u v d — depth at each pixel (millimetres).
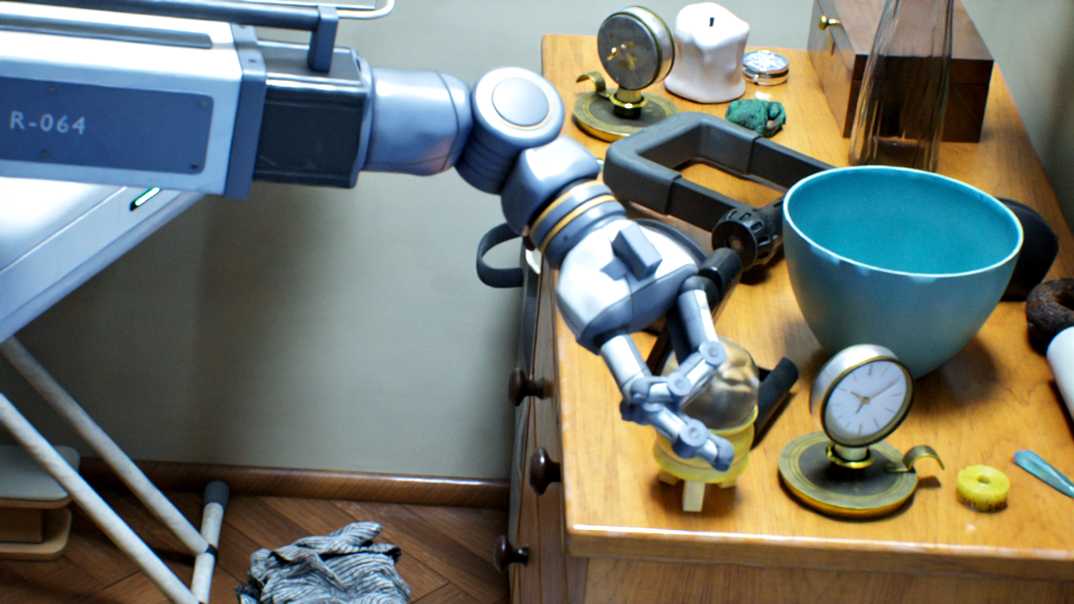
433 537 3195
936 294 1784
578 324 1513
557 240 1531
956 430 1825
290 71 1510
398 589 3016
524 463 2627
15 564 3074
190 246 3077
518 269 2792
